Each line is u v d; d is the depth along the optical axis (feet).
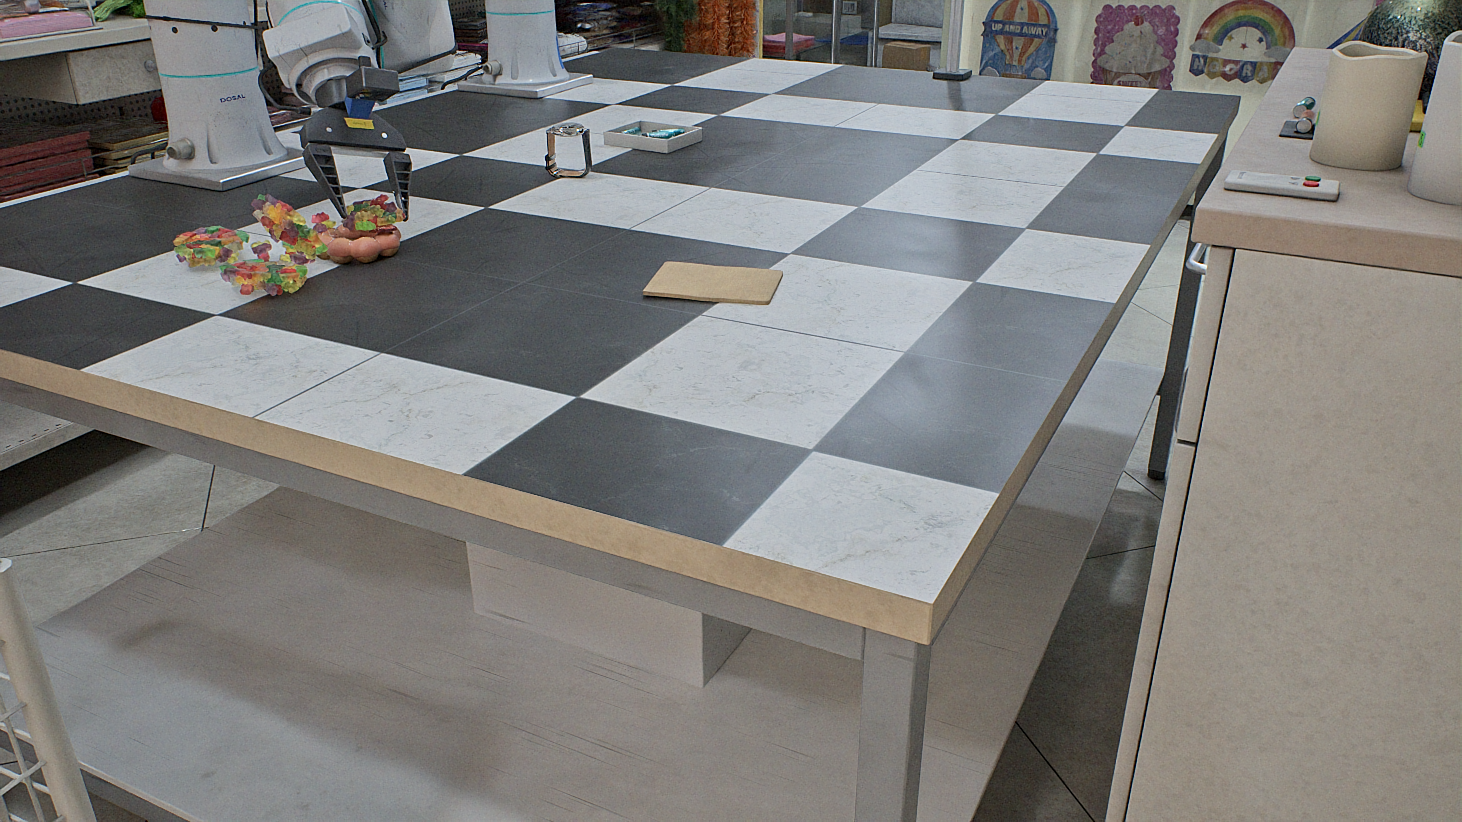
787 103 6.596
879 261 4.062
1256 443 3.195
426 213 4.626
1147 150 5.531
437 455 2.773
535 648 4.925
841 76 7.371
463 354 3.329
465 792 4.173
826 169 5.232
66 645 4.959
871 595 2.279
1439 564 3.092
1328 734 3.431
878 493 2.600
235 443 3.040
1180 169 5.202
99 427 3.368
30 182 7.348
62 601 6.547
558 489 2.623
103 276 3.957
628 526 2.507
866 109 6.433
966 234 4.341
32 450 7.132
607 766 4.288
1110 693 5.793
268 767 4.292
